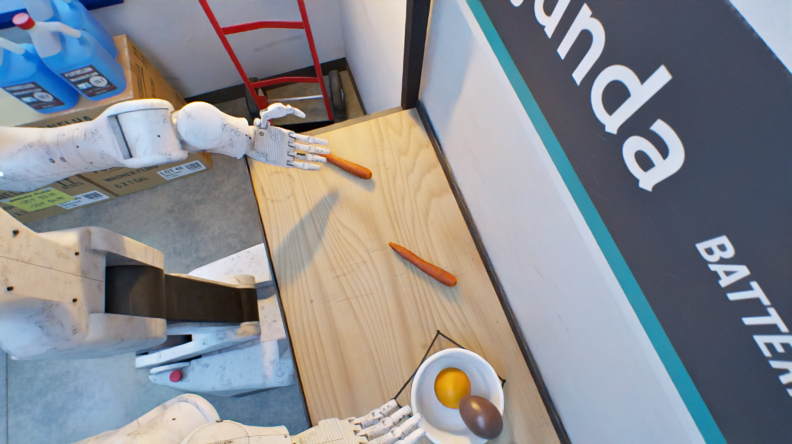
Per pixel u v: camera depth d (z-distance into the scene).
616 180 0.302
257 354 1.243
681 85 0.225
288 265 0.770
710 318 0.257
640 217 0.289
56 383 1.538
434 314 0.745
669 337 0.300
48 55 1.100
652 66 0.239
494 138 0.575
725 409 0.269
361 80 1.721
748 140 0.199
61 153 0.559
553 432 0.680
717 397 0.272
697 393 0.290
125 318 0.608
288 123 1.981
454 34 0.596
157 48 1.598
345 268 0.771
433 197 0.830
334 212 0.812
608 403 0.494
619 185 0.300
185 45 1.629
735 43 0.190
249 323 1.063
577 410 0.594
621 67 0.263
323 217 0.807
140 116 0.527
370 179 0.841
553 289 0.543
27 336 0.500
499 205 0.637
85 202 1.764
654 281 0.296
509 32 0.382
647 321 0.319
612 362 0.455
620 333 0.421
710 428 0.288
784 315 0.209
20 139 0.571
